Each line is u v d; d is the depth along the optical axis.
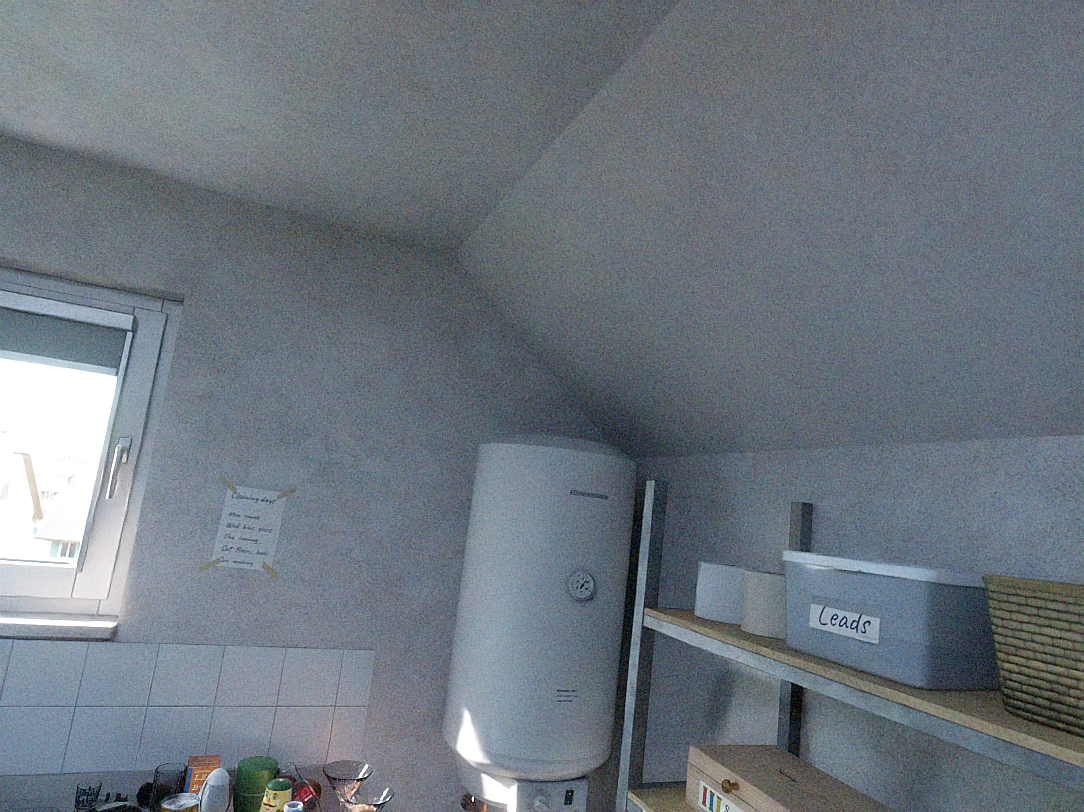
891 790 1.190
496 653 1.632
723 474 1.758
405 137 1.457
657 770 1.806
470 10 1.060
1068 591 0.674
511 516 1.684
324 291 1.941
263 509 1.823
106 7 1.159
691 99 1.093
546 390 2.184
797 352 1.317
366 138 1.481
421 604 1.964
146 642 1.690
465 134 1.417
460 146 1.467
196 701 1.716
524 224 1.701
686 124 1.134
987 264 0.934
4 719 1.565
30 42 1.284
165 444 1.749
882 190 0.968
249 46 1.215
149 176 1.794
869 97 0.893
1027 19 0.724
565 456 1.683
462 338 2.090
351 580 1.895
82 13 1.182
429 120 1.381
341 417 1.926
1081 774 0.602
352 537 1.907
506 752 1.582
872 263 1.062
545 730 1.588
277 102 1.383
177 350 1.781
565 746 1.598
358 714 1.862
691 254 1.341
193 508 1.760
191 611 1.737
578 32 1.080
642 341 1.682
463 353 2.086
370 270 1.999
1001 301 0.956
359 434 1.941
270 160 1.637
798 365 1.340
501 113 1.326
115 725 1.645
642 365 1.760
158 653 1.693
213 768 1.573
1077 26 0.700
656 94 1.136
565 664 1.618
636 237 1.425
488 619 1.661
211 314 1.820
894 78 0.856
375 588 1.919
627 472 1.771
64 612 1.716
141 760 1.659
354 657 1.872
